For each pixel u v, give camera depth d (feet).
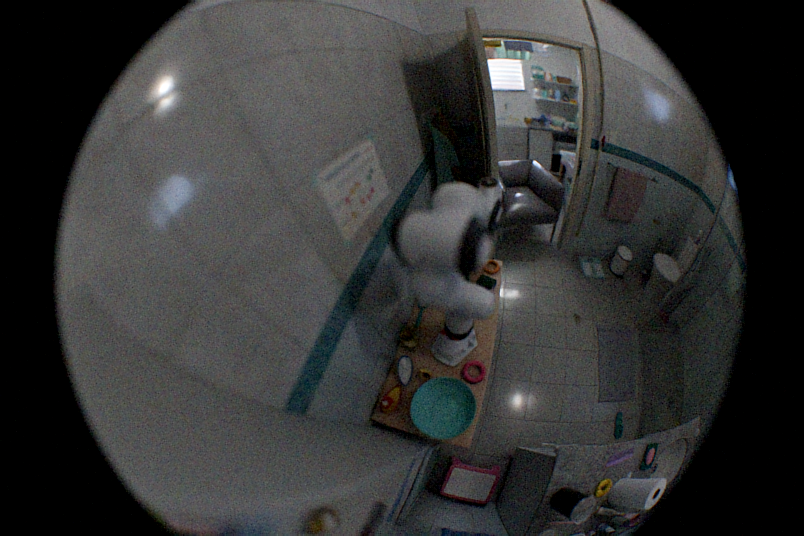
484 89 1.940
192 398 0.491
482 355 2.883
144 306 0.475
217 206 0.814
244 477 0.288
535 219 6.056
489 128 2.373
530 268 6.389
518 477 2.275
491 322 3.163
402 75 2.309
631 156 2.763
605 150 3.200
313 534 0.520
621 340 3.860
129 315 0.387
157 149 0.392
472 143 4.936
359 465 0.845
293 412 1.408
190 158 0.588
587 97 2.433
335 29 1.009
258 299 1.144
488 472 2.863
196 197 0.687
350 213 1.880
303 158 1.287
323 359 1.761
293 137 1.156
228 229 0.904
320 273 1.648
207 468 0.214
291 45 0.779
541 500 1.167
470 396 2.415
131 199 0.343
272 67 0.769
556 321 5.059
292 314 1.414
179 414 0.323
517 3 1.217
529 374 4.470
